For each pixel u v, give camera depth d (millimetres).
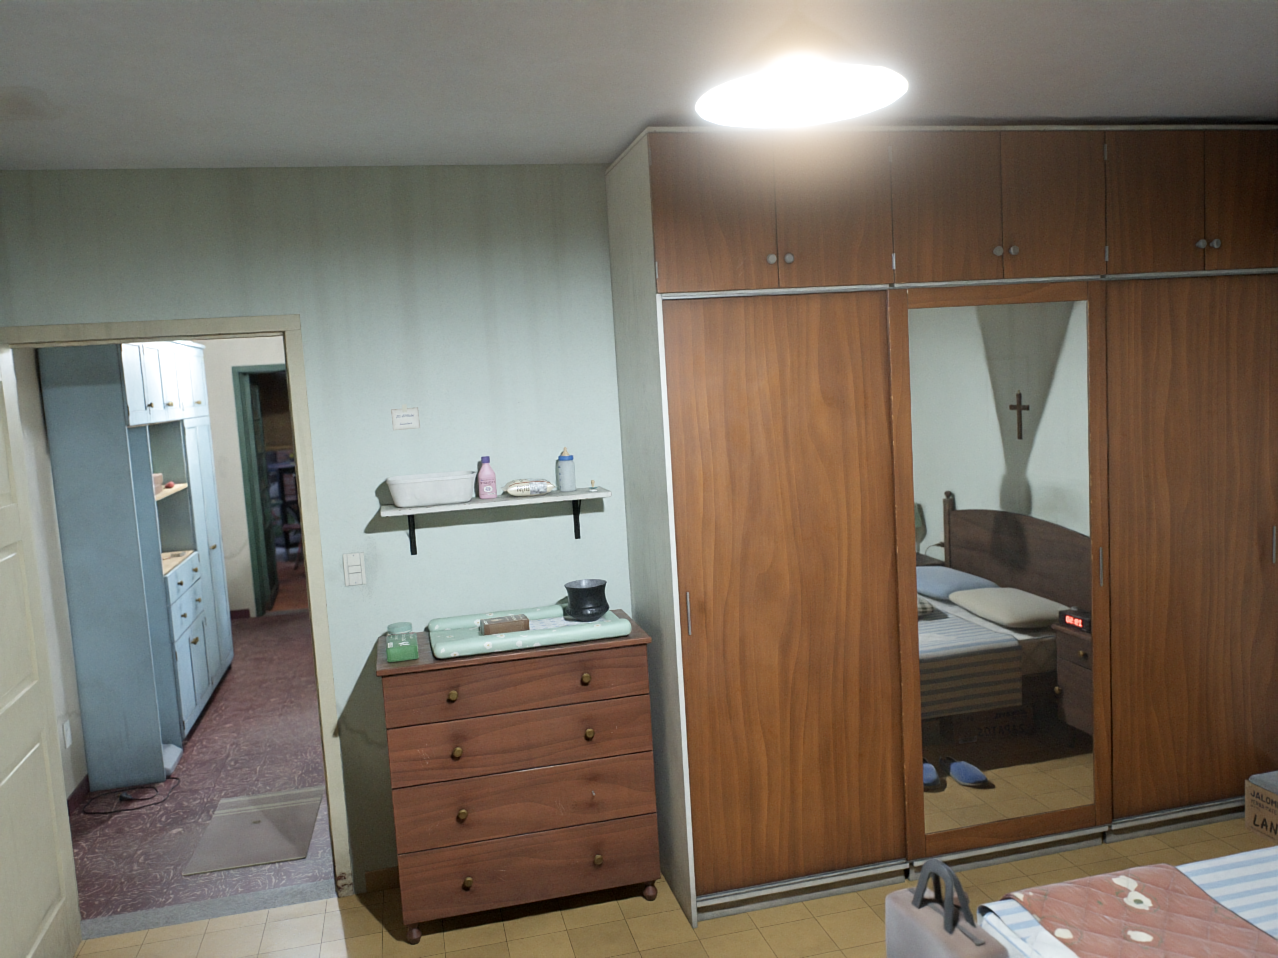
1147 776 3702
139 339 3377
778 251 3151
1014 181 3322
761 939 3213
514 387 3643
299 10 2031
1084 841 3670
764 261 3143
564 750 3333
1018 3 2245
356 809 3638
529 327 3638
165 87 2471
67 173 3250
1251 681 3776
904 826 3481
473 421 3619
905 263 3255
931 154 3244
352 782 3627
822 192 3169
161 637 5189
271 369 8285
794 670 3334
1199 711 3732
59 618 4626
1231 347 3630
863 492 3339
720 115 1555
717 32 2316
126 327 3321
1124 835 3710
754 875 3363
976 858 3569
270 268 3417
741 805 3331
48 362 4597
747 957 3119
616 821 3397
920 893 2114
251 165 3349
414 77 2512
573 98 2786
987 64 2702
